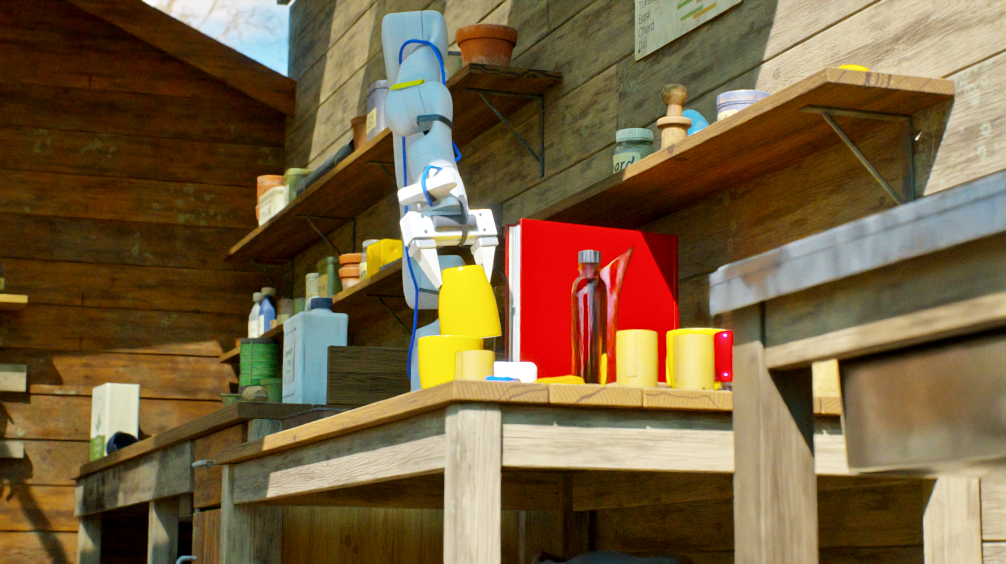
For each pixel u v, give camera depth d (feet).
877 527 8.393
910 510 8.148
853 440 5.674
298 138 19.444
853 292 5.435
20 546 18.557
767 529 5.843
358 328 16.547
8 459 18.644
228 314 19.610
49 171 19.196
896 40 8.495
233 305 19.625
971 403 5.097
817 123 8.485
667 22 10.820
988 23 7.818
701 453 7.198
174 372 19.320
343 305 15.159
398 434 7.682
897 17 8.498
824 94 7.979
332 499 10.925
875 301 5.318
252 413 11.349
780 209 9.432
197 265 19.562
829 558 8.774
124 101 19.580
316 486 8.893
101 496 16.889
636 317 9.774
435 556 11.726
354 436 8.313
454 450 6.888
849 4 8.913
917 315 5.108
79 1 19.073
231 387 19.488
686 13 10.582
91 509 17.452
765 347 5.936
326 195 16.078
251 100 20.024
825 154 9.035
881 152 8.551
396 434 7.708
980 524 7.652
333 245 17.016
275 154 20.032
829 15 9.088
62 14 19.498
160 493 13.997
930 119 8.183
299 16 19.726
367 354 11.640
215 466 12.150
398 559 11.644
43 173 19.192
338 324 12.268
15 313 18.883
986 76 7.802
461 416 6.865
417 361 10.575
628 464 7.091
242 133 19.940
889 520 8.302
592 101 11.882
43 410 18.828
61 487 18.777
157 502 14.528
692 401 7.151
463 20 14.475
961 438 5.141
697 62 10.462
